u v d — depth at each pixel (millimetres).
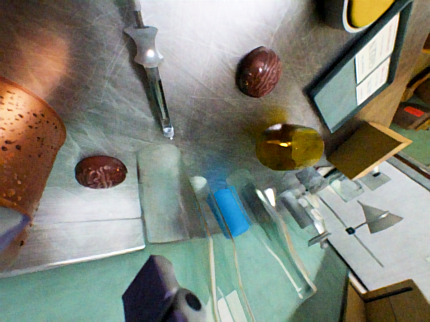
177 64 131
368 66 230
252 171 350
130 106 140
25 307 158
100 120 138
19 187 76
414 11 192
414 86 2239
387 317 526
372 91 294
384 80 282
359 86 262
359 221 888
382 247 801
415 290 571
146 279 64
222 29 125
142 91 135
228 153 260
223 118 198
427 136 2331
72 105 121
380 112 412
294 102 231
